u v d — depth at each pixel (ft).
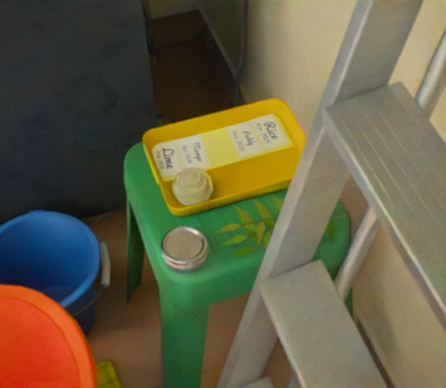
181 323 3.865
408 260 2.194
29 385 4.038
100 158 4.928
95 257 4.744
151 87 4.645
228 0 5.919
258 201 3.938
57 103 4.502
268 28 5.151
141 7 4.216
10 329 3.814
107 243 5.626
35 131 4.599
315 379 2.918
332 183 2.871
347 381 2.894
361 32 2.346
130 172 4.087
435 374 3.975
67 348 3.539
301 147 4.118
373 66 2.474
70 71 4.369
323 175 2.816
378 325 4.596
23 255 5.105
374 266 4.408
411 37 3.300
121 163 5.021
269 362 4.995
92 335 5.152
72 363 3.670
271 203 3.927
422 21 3.176
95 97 4.561
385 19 2.338
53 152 4.764
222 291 3.749
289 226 2.986
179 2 6.737
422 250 2.159
